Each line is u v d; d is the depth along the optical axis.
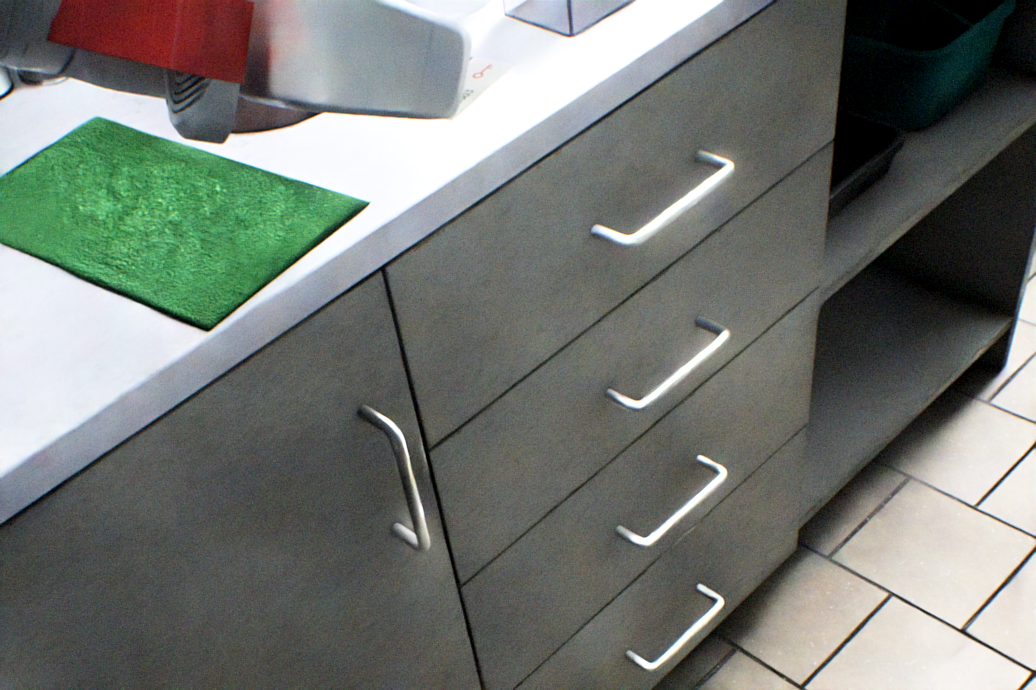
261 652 0.917
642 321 1.061
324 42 0.458
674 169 0.985
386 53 0.465
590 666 1.323
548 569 1.157
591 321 1.007
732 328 1.178
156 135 0.919
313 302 0.780
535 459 1.049
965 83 1.497
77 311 0.778
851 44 1.461
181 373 0.733
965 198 1.724
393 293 0.828
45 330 0.769
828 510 1.735
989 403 1.825
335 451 0.865
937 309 1.824
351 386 0.844
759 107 1.026
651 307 1.060
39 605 0.745
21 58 0.469
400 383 0.878
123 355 0.737
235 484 0.812
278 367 0.787
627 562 1.264
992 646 1.540
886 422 1.684
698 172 1.010
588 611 1.257
